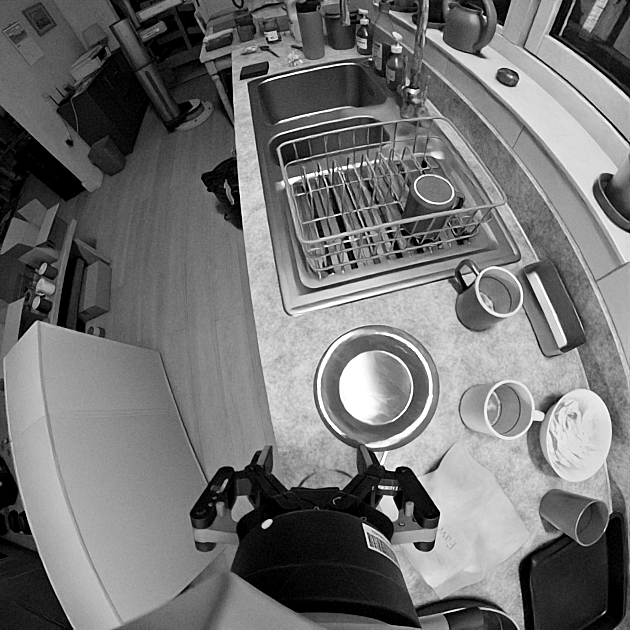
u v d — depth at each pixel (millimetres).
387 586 60
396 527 116
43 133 1391
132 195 1978
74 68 1497
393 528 112
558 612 228
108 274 1685
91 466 682
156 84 1680
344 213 503
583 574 245
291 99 842
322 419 389
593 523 230
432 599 292
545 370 383
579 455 308
